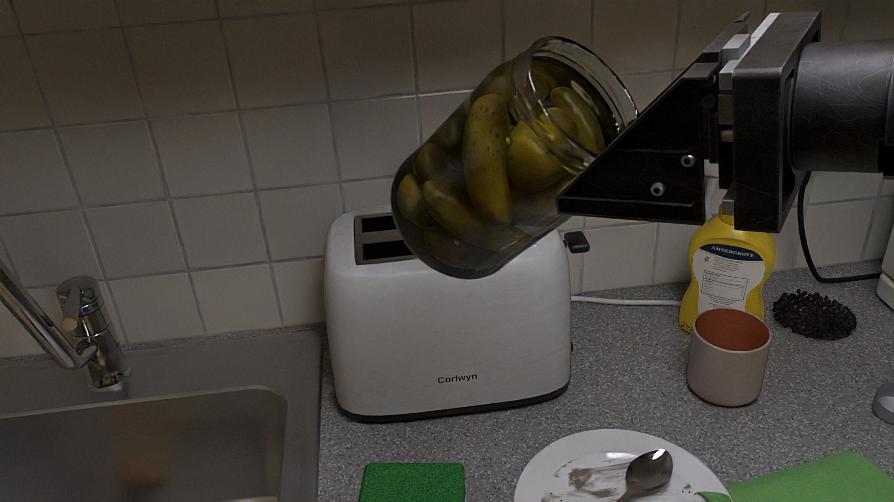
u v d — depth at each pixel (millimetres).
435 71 841
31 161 838
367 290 733
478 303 750
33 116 813
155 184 868
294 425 824
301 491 742
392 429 814
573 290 1013
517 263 740
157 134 839
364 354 769
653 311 973
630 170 351
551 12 823
